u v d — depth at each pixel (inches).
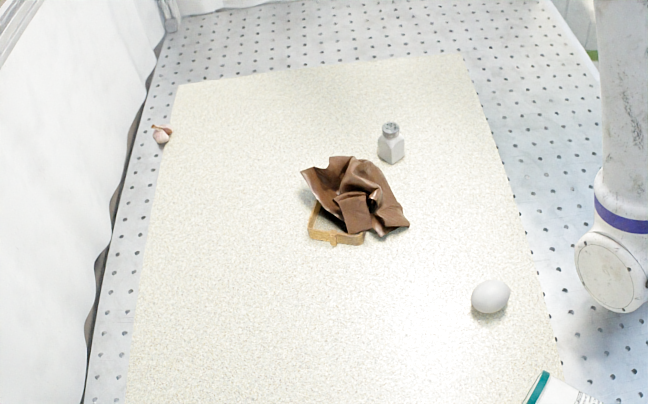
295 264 44.91
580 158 48.62
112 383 39.33
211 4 72.52
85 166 46.93
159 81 63.81
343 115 55.78
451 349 38.45
